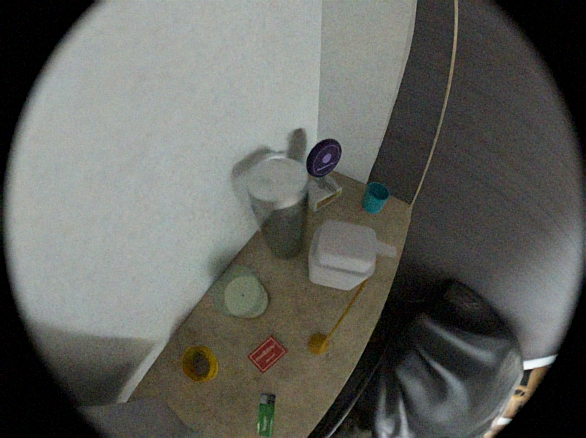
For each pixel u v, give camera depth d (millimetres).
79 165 70
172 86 109
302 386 201
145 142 115
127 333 148
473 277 396
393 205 391
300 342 242
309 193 372
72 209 73
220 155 201
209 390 189
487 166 213
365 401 544
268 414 165
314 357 228
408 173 342
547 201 135
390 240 340
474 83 145
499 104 135
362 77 254
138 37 59
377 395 507
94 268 101
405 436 313
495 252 296
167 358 212
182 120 136
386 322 893
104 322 115
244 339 245
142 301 166
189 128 147
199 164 180
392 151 331
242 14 111
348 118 334
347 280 231
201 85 132
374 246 198
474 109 173
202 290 279
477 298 401
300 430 155
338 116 343
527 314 276
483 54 103
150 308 181
